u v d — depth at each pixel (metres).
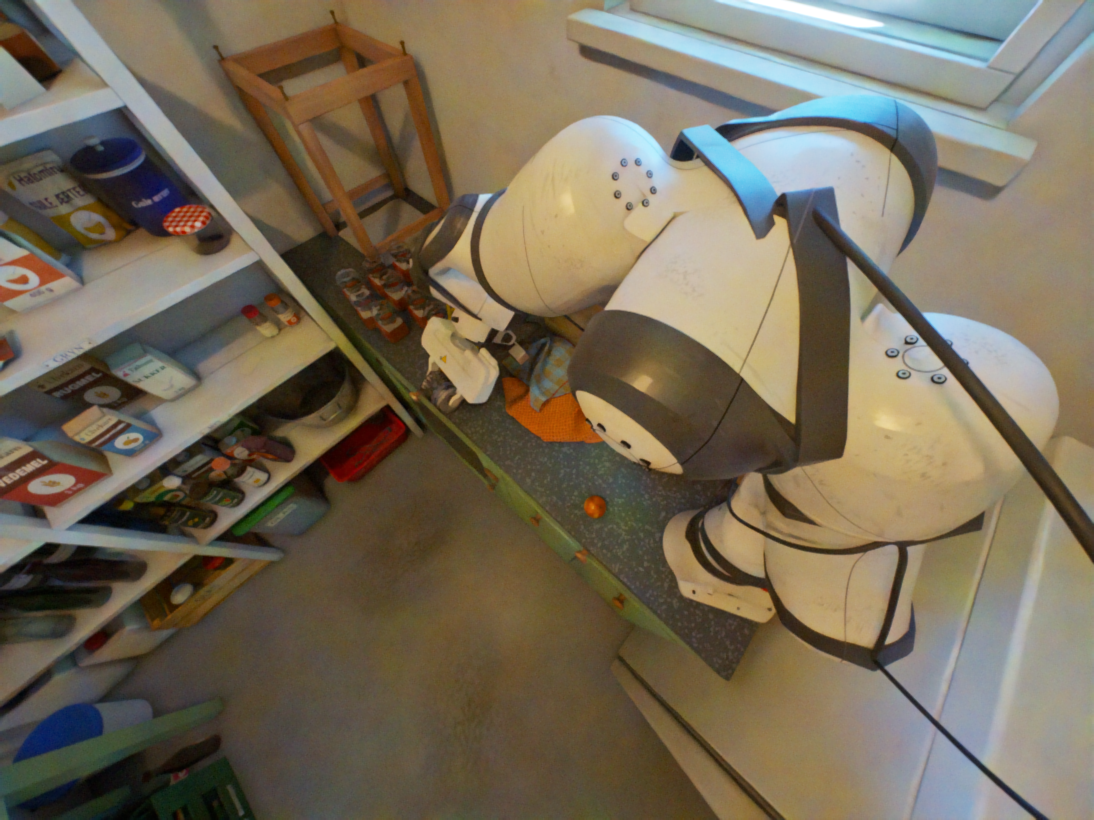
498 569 1.466
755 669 0.593
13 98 0.476
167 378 0.893
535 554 1.493
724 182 0.166
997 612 0.349
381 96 0.991
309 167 0.998
